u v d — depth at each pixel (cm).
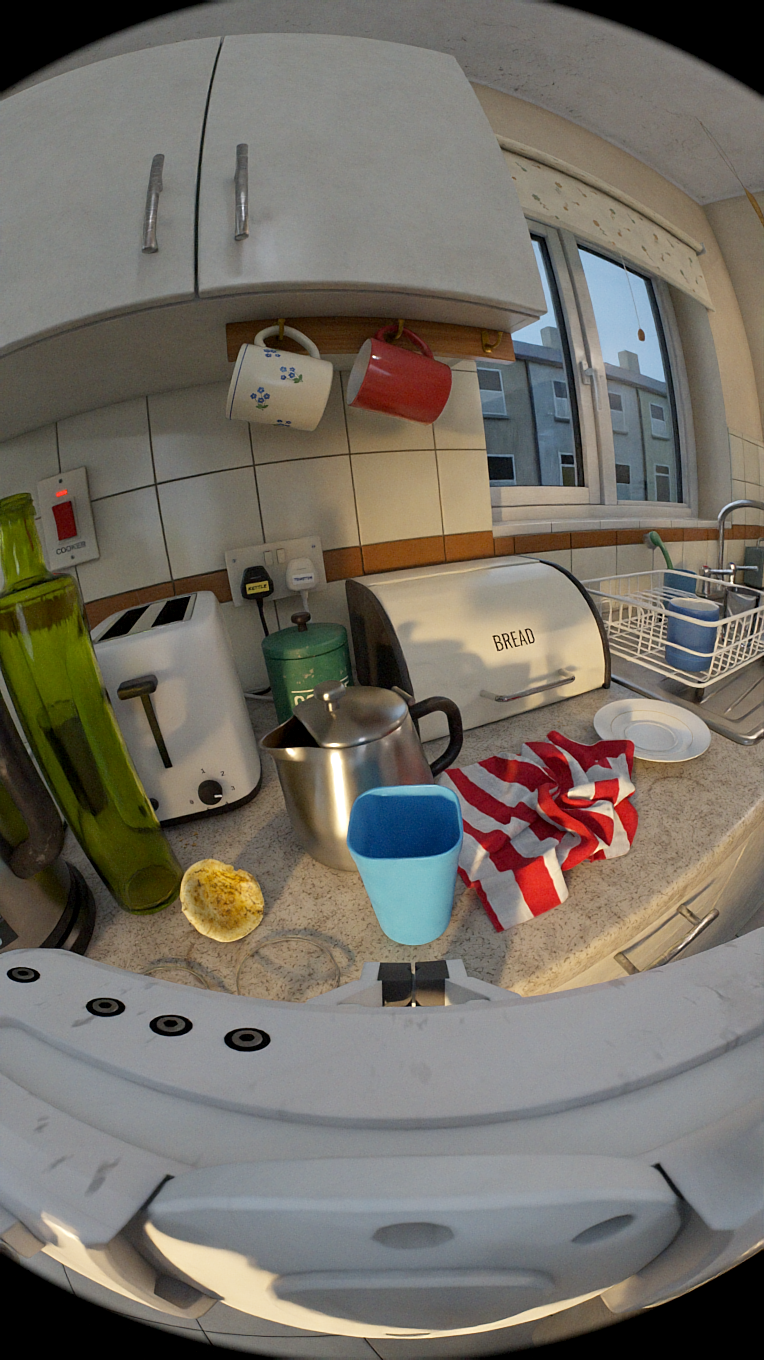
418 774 32.0
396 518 68.9
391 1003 9.7
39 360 26.3
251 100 14.1
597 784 32.0
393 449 64.8
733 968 5.3
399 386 37.0
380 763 29.5
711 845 27.1
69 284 20.7
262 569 59.2
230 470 57.9
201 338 36.0
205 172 19.3
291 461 60.5
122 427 49.7
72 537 51.3
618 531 85.8
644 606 54.1
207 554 60.9
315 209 25.2
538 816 34.9
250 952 24.9
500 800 37.8
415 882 21.5
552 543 80.7
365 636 57.8
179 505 57.0
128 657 32.6
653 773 37.6
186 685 34.9
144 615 43.1
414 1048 5.4
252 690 69.6
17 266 16.9
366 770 29.2
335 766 29.1
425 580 57.5
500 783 40.3
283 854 34.7
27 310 20.0
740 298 76.2
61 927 22.3
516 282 34.0
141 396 48.7
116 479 52.2
